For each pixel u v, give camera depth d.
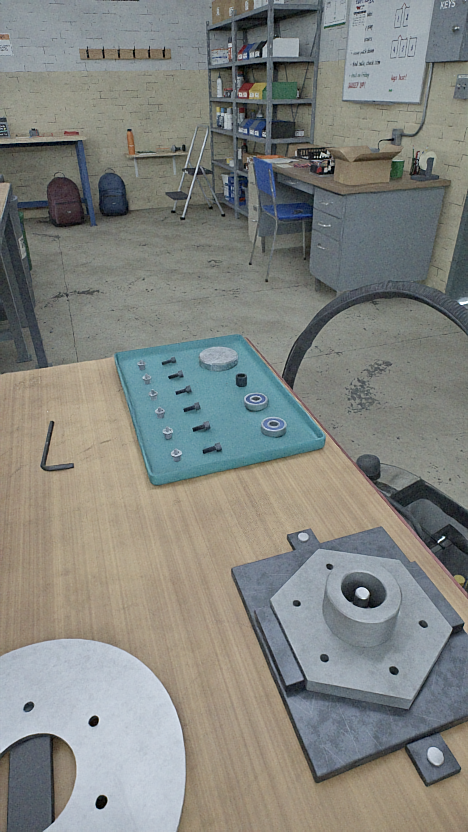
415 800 0.286
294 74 4.688
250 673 0.349
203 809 0.284
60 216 5.280
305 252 4.439
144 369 0.722
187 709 0.330
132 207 6.103
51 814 0.277
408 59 3.218
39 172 5.605
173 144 5.886
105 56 5.234
